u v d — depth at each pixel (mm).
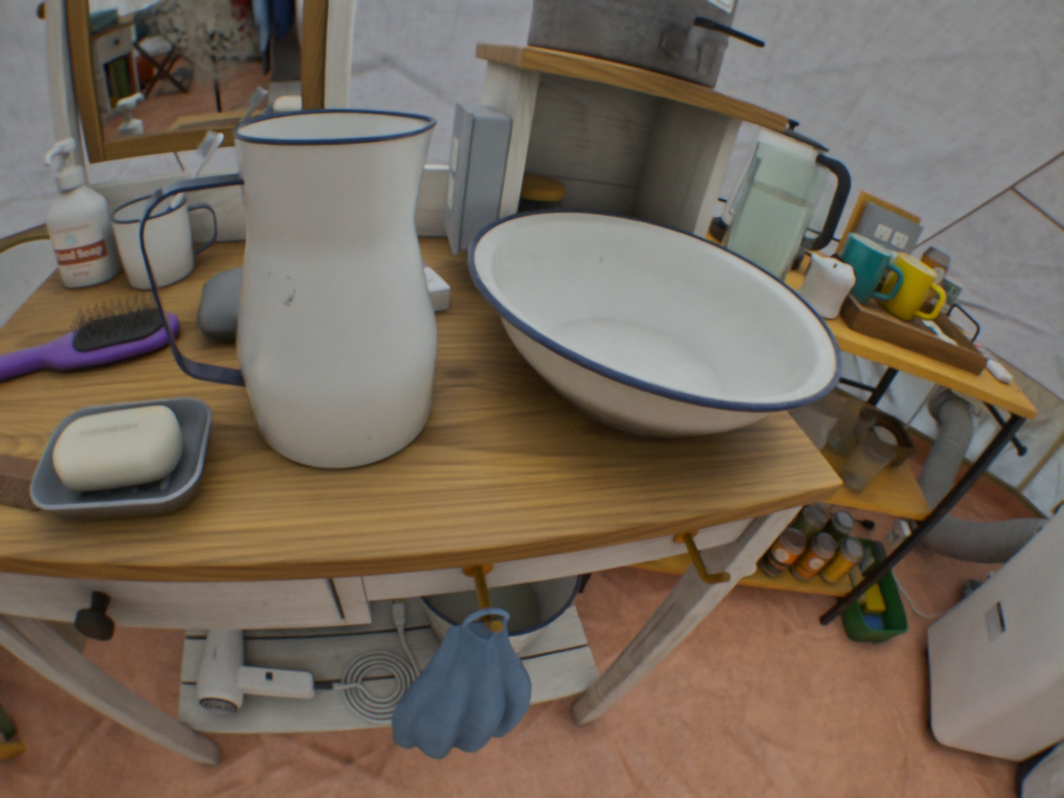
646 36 317
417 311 267
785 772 760
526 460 321
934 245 1091
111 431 220
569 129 531
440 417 339
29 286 956
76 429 215
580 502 301
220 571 224
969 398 1332
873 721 845
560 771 748
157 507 218
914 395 1603
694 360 450
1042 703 542
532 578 355
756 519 394
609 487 315
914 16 457
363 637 789
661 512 305
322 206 197
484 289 299
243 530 240
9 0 276
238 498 254
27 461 221
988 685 668
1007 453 1441
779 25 605
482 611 296
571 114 519
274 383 241
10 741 451
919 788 693
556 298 458
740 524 396
